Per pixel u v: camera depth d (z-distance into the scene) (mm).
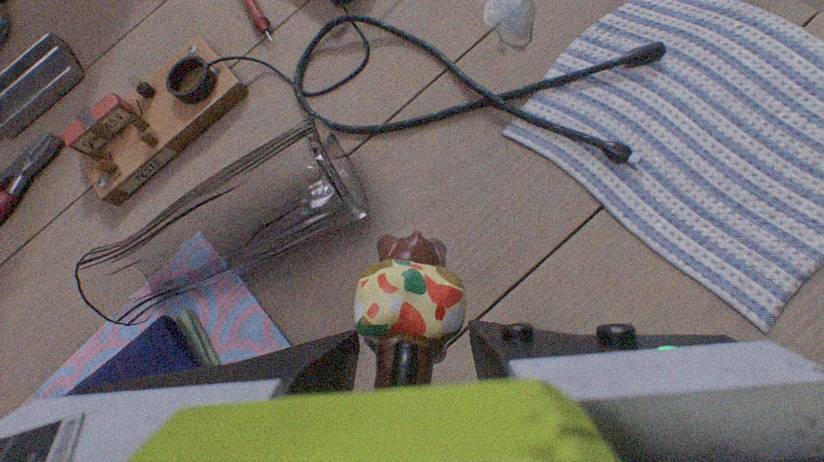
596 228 286
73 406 58
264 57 410
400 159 339
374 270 112
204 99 386
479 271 296
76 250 391
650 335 71
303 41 404
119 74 453
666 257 269
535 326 276
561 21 343
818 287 246
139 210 388
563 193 299
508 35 351
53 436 50
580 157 303
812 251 251
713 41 305
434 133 339
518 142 319
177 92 377
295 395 65
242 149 381
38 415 56
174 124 386
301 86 387
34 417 56
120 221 389
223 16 442
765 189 267
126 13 483
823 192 260
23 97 476
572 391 50
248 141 382
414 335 107
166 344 296
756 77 291
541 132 316
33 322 377
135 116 384
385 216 327
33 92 475
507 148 320
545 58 336
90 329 360
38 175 435
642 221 279
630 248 277
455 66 346
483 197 312
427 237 313
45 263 395
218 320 329
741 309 250
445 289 109
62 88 457
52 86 450
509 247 296
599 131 306
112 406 57
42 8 528
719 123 287
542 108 321
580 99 317
